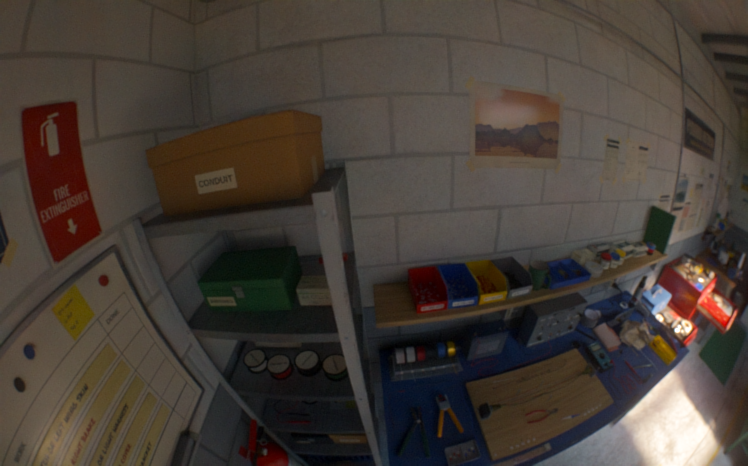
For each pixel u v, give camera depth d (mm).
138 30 293
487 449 590
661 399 805
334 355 754
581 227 911
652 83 590
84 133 237
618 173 805
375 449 883
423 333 1094
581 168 796
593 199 856
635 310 952
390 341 1102
